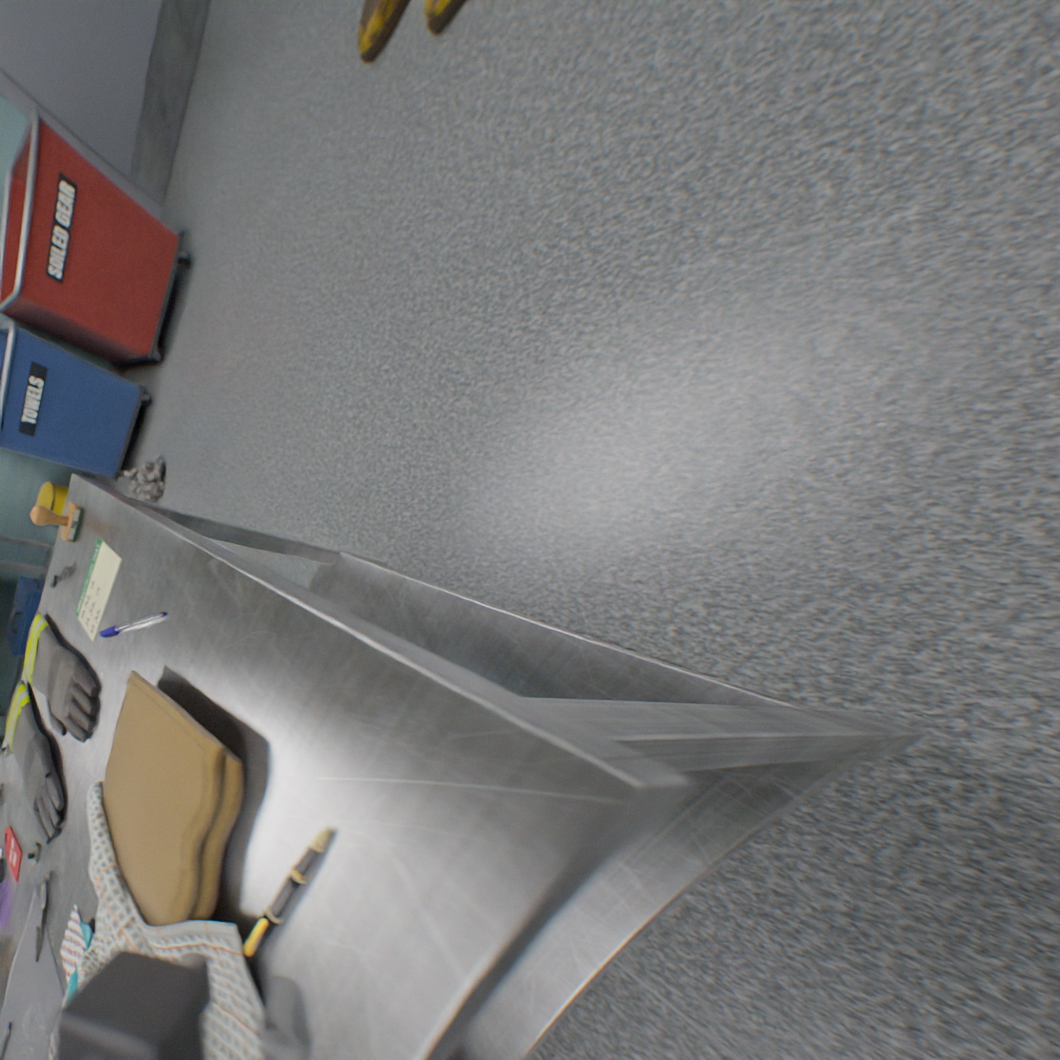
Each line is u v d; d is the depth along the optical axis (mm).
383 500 1167
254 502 1565
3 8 1937
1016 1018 633
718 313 804
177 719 365
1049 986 623
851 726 535
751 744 385
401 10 1350
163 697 394
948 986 652
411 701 242
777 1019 721
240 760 342
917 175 725
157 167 2315
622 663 671
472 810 218
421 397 1125
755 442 755
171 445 2086
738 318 789
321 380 1383
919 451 679
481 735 217
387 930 247
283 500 1452
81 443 2165
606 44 990
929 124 730
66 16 2014
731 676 741
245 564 390
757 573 736
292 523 1409
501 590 946
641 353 853
